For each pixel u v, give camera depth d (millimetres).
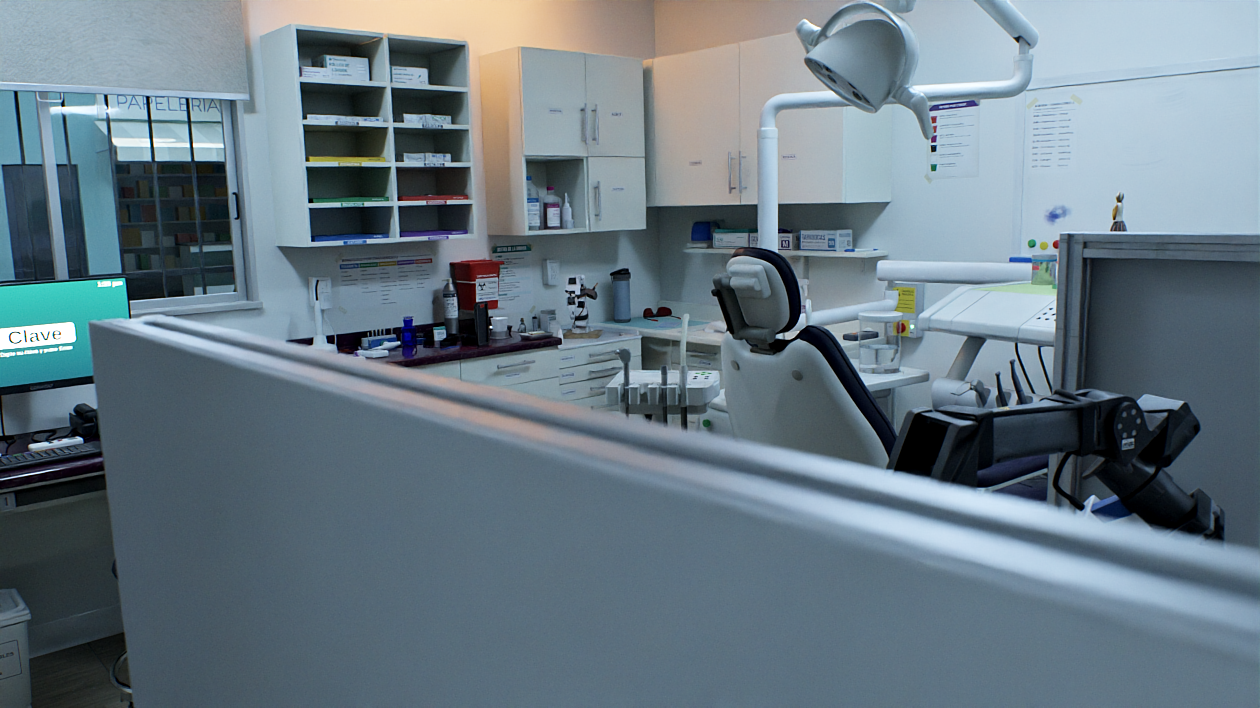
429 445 297
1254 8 2765
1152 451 1098
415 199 3569
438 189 3909
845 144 3540
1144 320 1496
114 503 610
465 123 3700
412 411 309
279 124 3359
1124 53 3052
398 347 3635
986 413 982
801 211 4105
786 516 198
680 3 4483
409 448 307
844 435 2062
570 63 3948
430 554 306
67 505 3117
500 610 279
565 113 3957
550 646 262
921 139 3635
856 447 2062
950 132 3541
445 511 295
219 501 454
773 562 197
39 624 3115
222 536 457
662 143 4236
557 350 3809
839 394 2036
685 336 2432
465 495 285
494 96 3952
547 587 259
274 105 3372
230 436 431
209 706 510
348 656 364
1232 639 137
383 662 342
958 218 3561
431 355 3417
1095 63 3123
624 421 287
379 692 347
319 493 365
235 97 3316
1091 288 1551
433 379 366
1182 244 1414
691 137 4100
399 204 3521
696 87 4042
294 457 378
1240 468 1420
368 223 3675
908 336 3722
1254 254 1338
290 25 3193
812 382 2050
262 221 3473
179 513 505
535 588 264
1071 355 1549
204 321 3372
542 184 4274
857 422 2042
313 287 3582
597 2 4384
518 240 4228
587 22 4357
